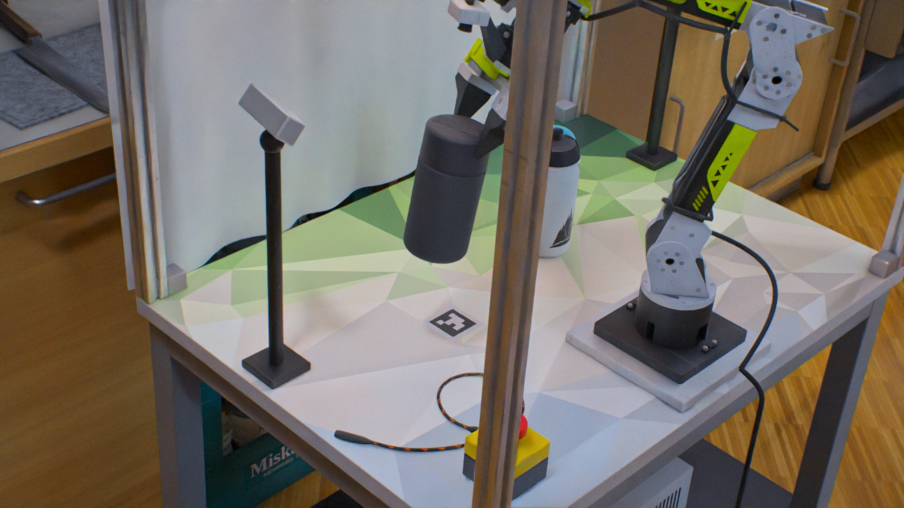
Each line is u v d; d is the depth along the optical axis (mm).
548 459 1515
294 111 1803
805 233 1979
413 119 1994
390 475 1473
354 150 1944
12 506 1958
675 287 1623
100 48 1908
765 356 1713
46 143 1685
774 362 1716
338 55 1817
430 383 1614
